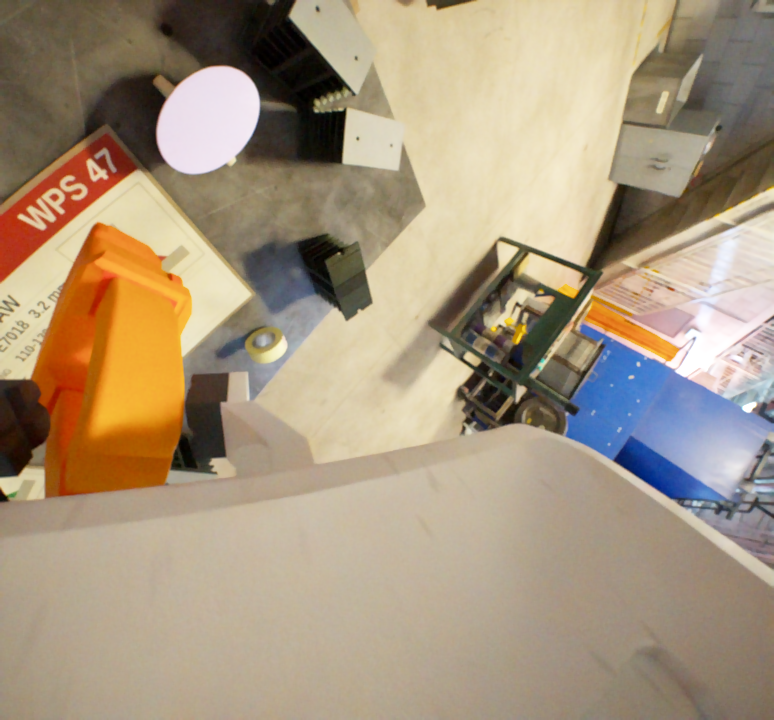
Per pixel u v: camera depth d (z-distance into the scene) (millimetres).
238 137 222
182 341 333
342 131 259
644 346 6611
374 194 410
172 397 59
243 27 214
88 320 75
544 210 2524
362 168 374
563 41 1483
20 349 221
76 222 210
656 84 2229
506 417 3151
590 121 2239
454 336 2027
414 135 1224
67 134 180
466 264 2104
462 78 1205
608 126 2547
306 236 377
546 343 1742
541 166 2084
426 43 1007
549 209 2588
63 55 155
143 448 52
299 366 1532
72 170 192
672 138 2471
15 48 137
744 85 2266
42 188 184
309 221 368
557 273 3837
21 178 174
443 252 1841
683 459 2735
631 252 4198
